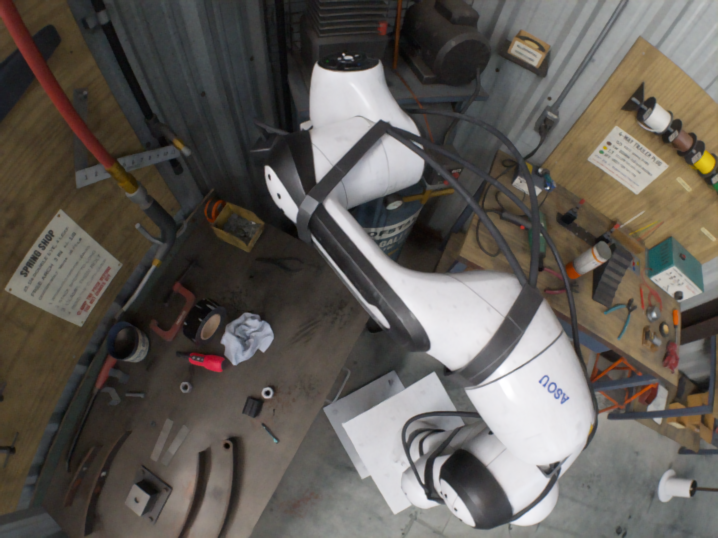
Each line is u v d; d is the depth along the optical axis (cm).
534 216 25.9
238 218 99.8
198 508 68.9
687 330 119.4
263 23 76.0
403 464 83.1
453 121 78.2
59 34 28.0
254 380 84.8
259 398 83.0
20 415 47.8
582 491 152.2
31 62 14.1
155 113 62.3
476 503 25.2
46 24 24.7
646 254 113.1
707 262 99.5
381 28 56.8
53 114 35.8
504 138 30.8
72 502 60.7
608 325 98.0
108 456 66.6
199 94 75.2
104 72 44.9
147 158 62.0
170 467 72.1
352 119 30.6
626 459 160.8
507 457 27.3
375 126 29.0
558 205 115.6
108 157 28.4
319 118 34.5
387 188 32.9
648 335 94.7
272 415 81.8
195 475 72.5
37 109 32.2
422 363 176.8
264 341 88.8
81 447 68.7
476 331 23.6
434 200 179.5
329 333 92.0
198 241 98.3
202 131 85.3
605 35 61.5
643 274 109.2
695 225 88.6
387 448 88.5
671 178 83.0
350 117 32.8
